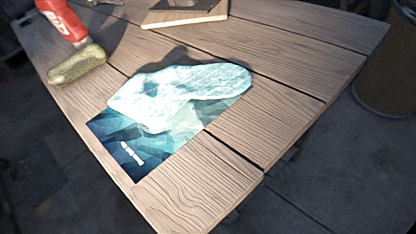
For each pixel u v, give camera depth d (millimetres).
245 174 250
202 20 489
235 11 497
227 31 448
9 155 1465
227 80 346
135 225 992
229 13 496
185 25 499
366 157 971
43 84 1976
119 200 1091
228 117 307
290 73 337
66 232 1021
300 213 886
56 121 1588
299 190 950
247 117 300
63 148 1398
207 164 267
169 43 462
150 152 294
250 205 954
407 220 737
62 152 1376
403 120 1038
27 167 1350
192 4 513
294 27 413
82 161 1298
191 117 319
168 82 362
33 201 1172
